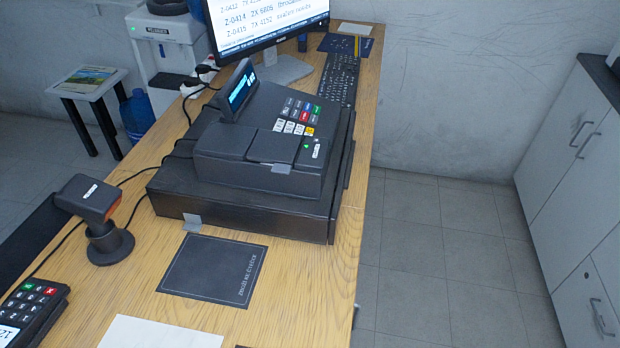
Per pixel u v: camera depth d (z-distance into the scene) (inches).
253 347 25.57
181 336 25.94
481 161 87.20
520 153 83.69
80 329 26.12
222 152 28.96
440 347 61.38
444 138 84.86
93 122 103.27
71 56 89.35
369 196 86.41
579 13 62.88
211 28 42.58
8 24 86.58
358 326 63.57
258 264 30.36
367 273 71.28
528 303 67.68
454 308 66.53
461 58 71.81
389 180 90.60
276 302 28.05
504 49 69.16
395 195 86.90
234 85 33.07
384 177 91.34
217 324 26.68
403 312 65.68
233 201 30.24
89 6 79.47
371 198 85.95
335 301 28.26
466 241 77.64
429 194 87.48
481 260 74.26
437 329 63.60
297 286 29.09
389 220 81.22
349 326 26.86
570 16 63.44
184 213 32.44
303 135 33.76
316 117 35.90
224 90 31.93
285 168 28.04
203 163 29.78
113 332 26.00
